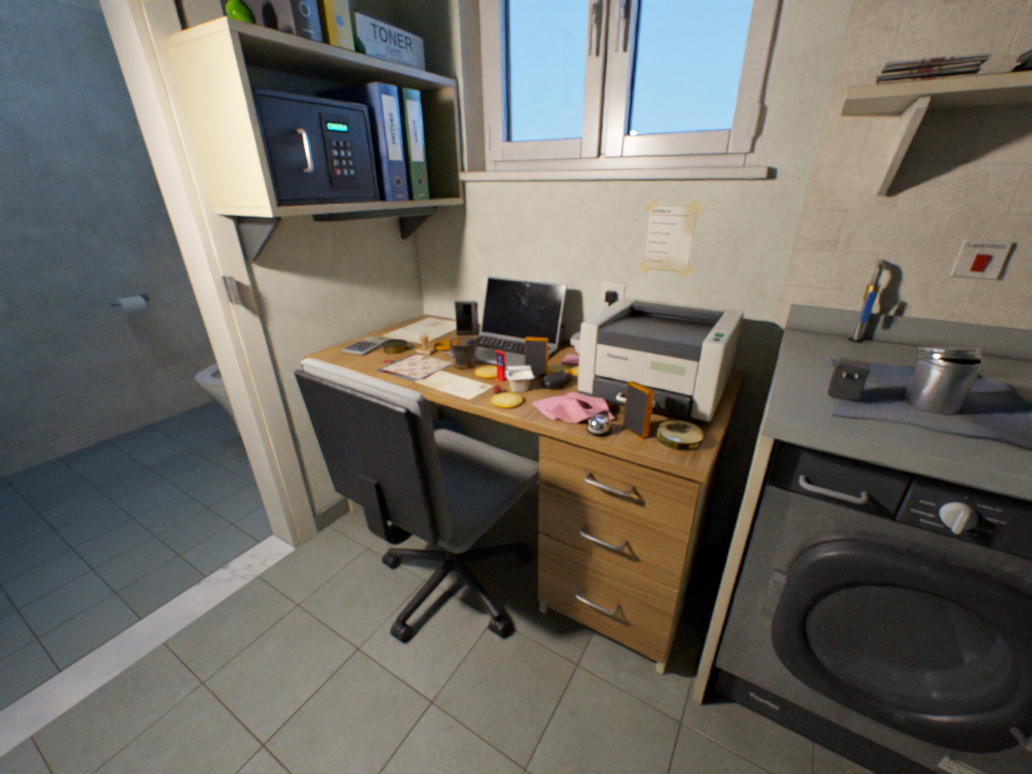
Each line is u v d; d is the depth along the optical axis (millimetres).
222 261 1284
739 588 1048
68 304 2217
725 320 1183
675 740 1126
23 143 1980
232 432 2534
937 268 1093
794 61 1089
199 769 1076
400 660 1319
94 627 1423
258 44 1059
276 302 1458
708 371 1043
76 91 2083
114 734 1146
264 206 1115
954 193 1031
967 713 855
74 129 2104
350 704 1209
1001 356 1078
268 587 1560
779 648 1003
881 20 990
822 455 838
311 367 1089
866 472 809
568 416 1137
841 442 751
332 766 1080
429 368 1441
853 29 1017
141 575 1611
